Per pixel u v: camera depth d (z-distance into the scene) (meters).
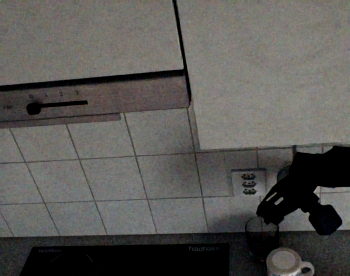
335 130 0.579
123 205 1.205
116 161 1.110
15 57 0.564
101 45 0.541
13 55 0.563
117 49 0.542
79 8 0.515
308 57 0.521
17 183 1.198
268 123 0.584
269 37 0.511
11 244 1.319
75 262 1.217
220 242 1.202
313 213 0.831
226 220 1.197
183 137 1.041
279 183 0.898
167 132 1.038
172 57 0.540
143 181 1.142
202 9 0.500
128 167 1.118
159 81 0.558
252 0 0.487
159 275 1.139
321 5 0.483
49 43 0.547
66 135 1.076
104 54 0.548
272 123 0.583
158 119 1.018
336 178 0.756
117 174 1.137
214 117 0.587
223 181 1.112
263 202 0.874
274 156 1.047
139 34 0.527
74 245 1.276
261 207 0.872
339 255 1.109
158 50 0.537
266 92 0.556
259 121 0.583
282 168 0.978
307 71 0.532
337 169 0.744
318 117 0.570
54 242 1.298
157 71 0.555
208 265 1.140
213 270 1.125
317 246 1.141
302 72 0.534
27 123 0.623
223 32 0.514
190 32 0.518
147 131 1.042
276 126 0.585
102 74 0.566
